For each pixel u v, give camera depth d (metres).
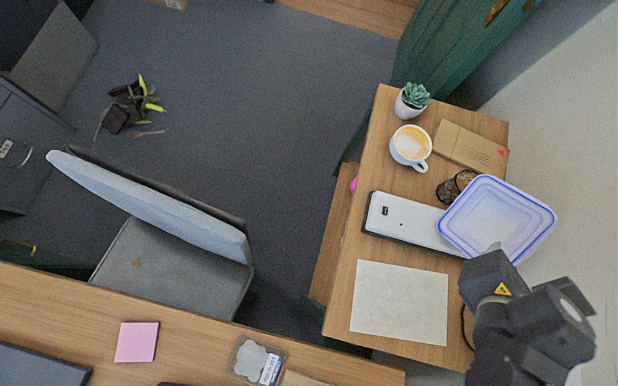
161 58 1.647
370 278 0.700
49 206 1.366
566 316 0.281
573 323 0.279
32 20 1.238
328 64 1.756
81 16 1.645
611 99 0.589
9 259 0.874
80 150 0.579
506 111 0.903
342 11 1.883
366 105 1.705
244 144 1.557
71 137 1.465
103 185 0.558
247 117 1.602
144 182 0.579
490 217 0.567
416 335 0.675
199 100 1.600
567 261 0.580
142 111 1.485
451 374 0.811
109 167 0.581
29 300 0.617
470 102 1.139
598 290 0.513
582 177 0.600
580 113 0.648
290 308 1.357
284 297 1.367
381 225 0.669
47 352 0.595
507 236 0.540
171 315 0.637
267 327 1.324
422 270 0.719
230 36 1.737
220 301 0.907
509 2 0.688
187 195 0.578
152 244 0.930
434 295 0.705
